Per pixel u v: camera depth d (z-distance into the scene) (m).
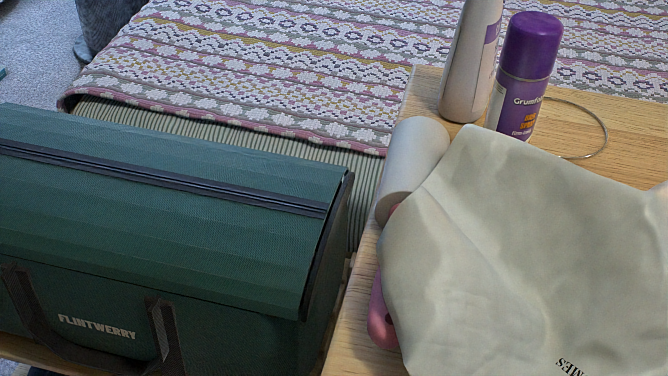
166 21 1.215
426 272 0.400
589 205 0.443
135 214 0.700
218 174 0.750
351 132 1.003
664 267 0.413
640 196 0.429
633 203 0.429
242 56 1.152
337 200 0.732
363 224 0.986
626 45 1.238
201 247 0.674
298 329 0.689
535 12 0.497
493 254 0.472
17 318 0.778
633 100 0.683
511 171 0.477
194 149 0.791
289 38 1.205
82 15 2.117
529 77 0.496
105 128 0.817
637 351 0.411
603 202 0.437
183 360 0.746
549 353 0.437
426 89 0.682
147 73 1.099
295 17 1.265
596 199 0.440
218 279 0.659
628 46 1.234
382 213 0.504
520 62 0.491
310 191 0.735
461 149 0.495
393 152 0.532
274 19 1.261
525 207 0.470
